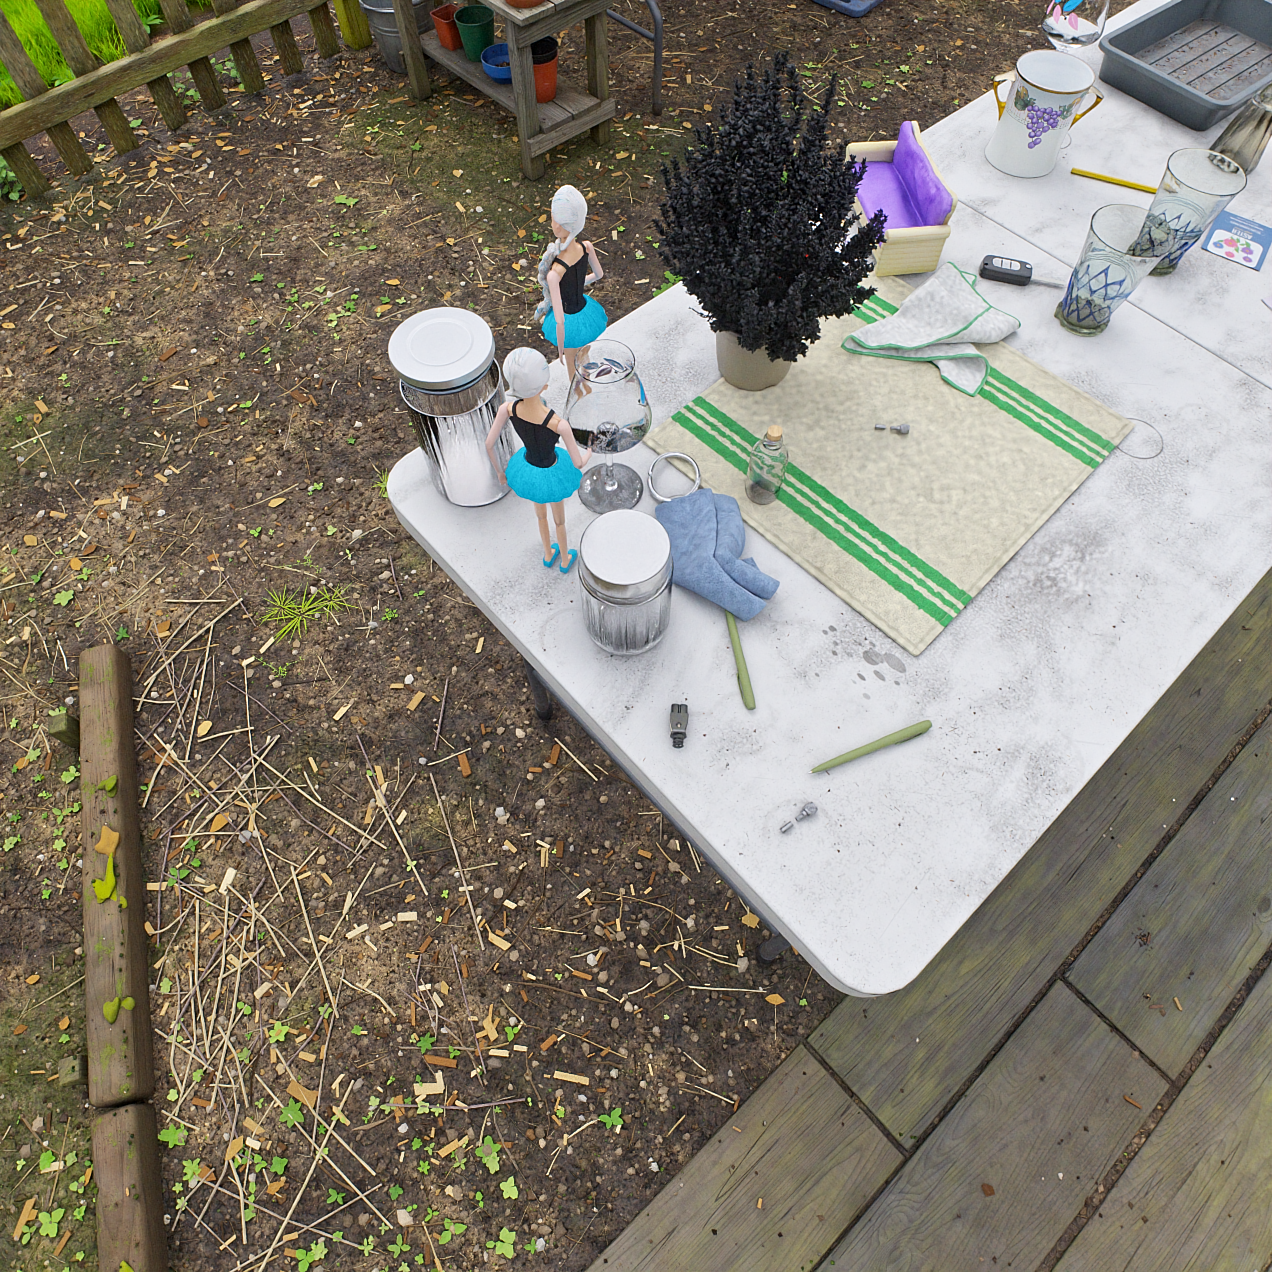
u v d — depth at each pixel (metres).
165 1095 1.280
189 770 1.533
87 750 1.485
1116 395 0.970
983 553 0.860
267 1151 1.242
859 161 1.108
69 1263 1.171
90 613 1.693
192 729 1.565
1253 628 1.653
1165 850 1.446
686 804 0.744
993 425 0.942
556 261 0.737
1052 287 1.058
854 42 2.696
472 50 2.353
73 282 2.178
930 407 0.955
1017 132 1.124
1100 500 0.898
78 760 1.545
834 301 0.785
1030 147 1.130
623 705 0.789
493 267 2.178
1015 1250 1.177
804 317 0.771
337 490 1.837
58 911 1.414
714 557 0.811
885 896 0.704
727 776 0.756
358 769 1.533
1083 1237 1.183
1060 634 0.821
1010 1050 1.301
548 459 0.699
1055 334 1.018
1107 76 1.273
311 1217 1.203
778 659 0.811
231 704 1.595
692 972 1.366
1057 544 0.871
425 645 1.654
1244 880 1.421
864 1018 1.326
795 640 0.820
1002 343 1.003
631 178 2.353
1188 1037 1.306
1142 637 0.819
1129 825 1.468
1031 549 0.868
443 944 1.385
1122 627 0.824
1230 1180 1.211
